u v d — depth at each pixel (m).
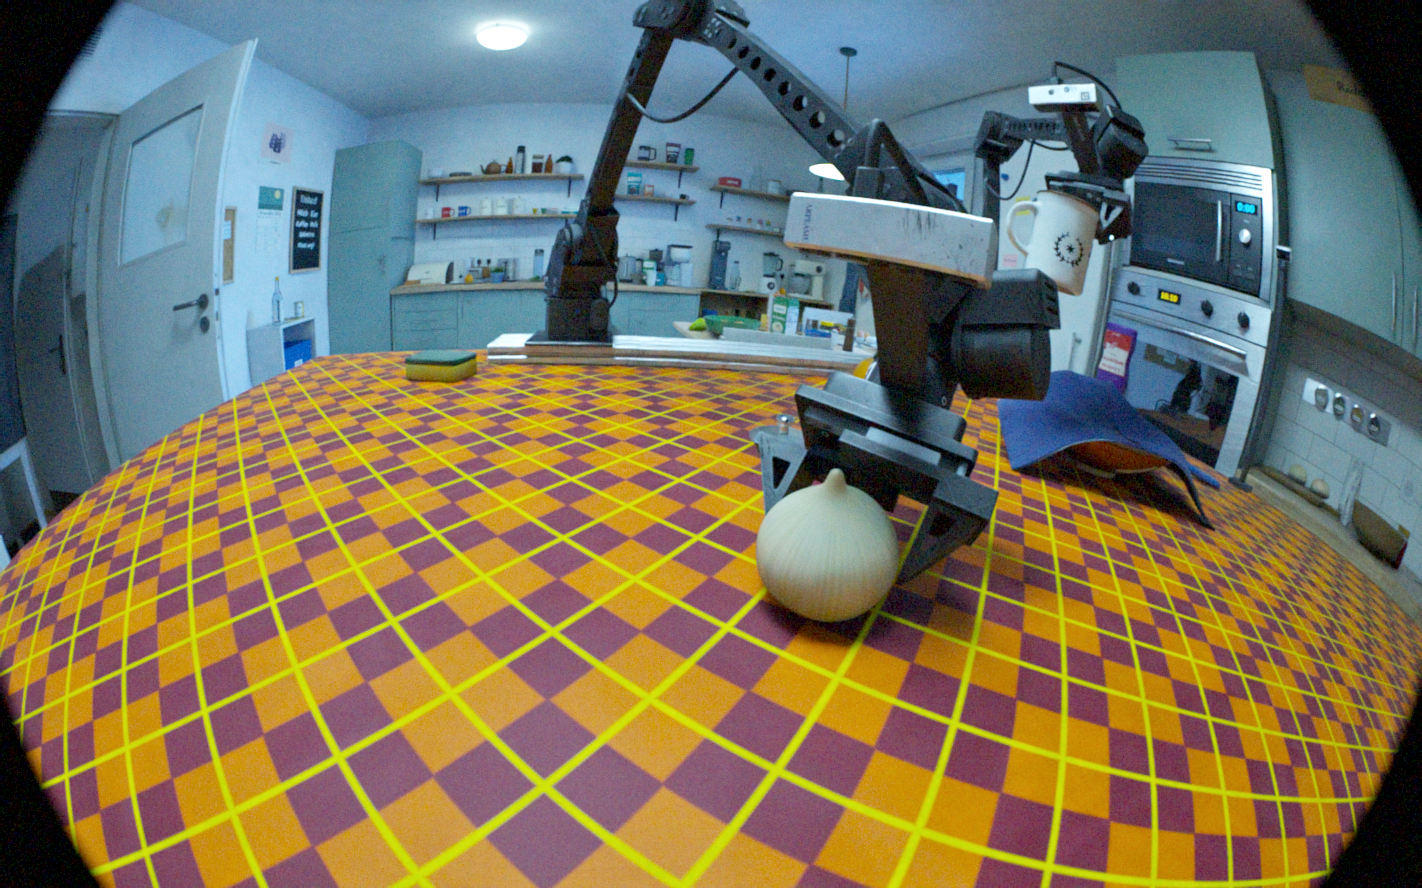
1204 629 0.196
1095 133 0.340
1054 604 0.244
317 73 1.519
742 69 0.340
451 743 0.137
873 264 0.192
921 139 2.590
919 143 2.627
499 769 0.132
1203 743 0.113
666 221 3.740
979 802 0.126
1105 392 0.519
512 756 0.139
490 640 0.192
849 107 2.800
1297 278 0.484
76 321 0.580
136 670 0.082
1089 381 0.534
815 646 0.214
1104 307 1.114
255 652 0.137
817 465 0.285
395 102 2.438
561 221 3.531
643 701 0.175
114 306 0.617
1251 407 0.629
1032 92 0.333
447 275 3.221
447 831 0.103
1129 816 0.097
